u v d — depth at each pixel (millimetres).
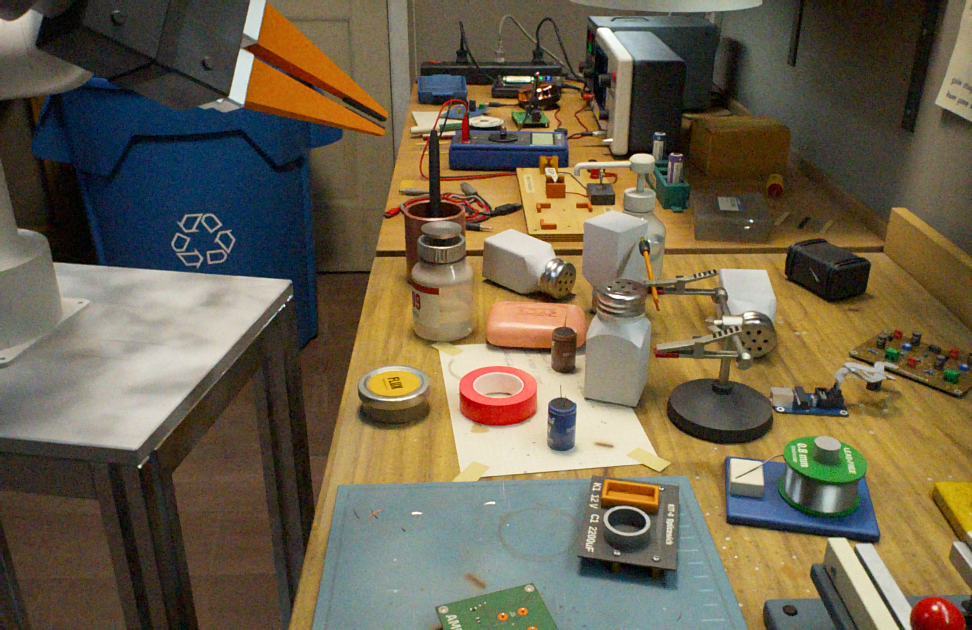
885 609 438
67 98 2095
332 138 2390
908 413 738
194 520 1848
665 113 1374
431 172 954
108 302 882
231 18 461
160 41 432
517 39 2713
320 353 2502
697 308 917
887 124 1107
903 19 1065
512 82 1829
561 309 848
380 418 715
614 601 538
